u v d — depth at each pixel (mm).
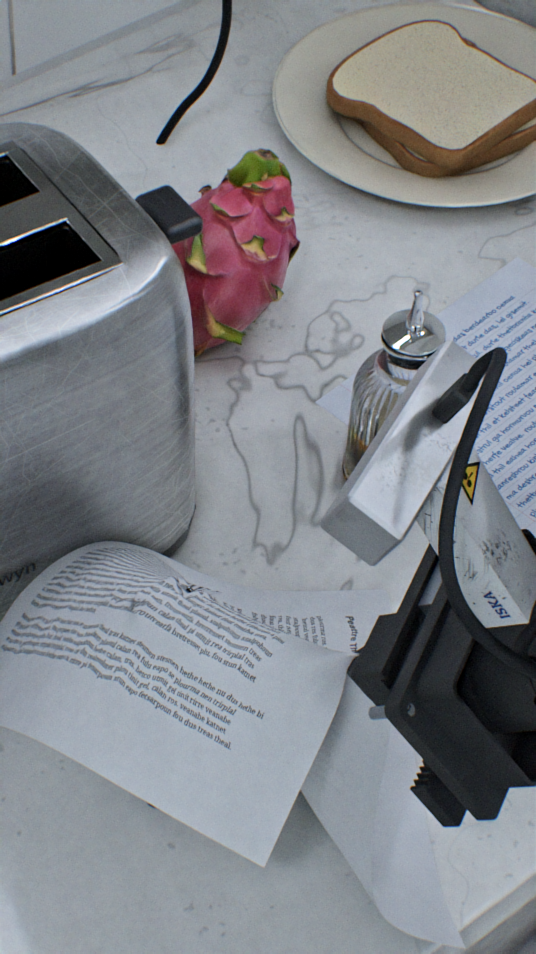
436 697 785
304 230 1270
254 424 1158
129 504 1024
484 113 1304
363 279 1243
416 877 965
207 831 867
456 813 825
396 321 1064
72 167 1002
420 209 1289
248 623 887
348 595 1077
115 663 897
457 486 712
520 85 1324
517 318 1226
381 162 1302
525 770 816
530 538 827
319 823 985
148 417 992
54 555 1012
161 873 962
